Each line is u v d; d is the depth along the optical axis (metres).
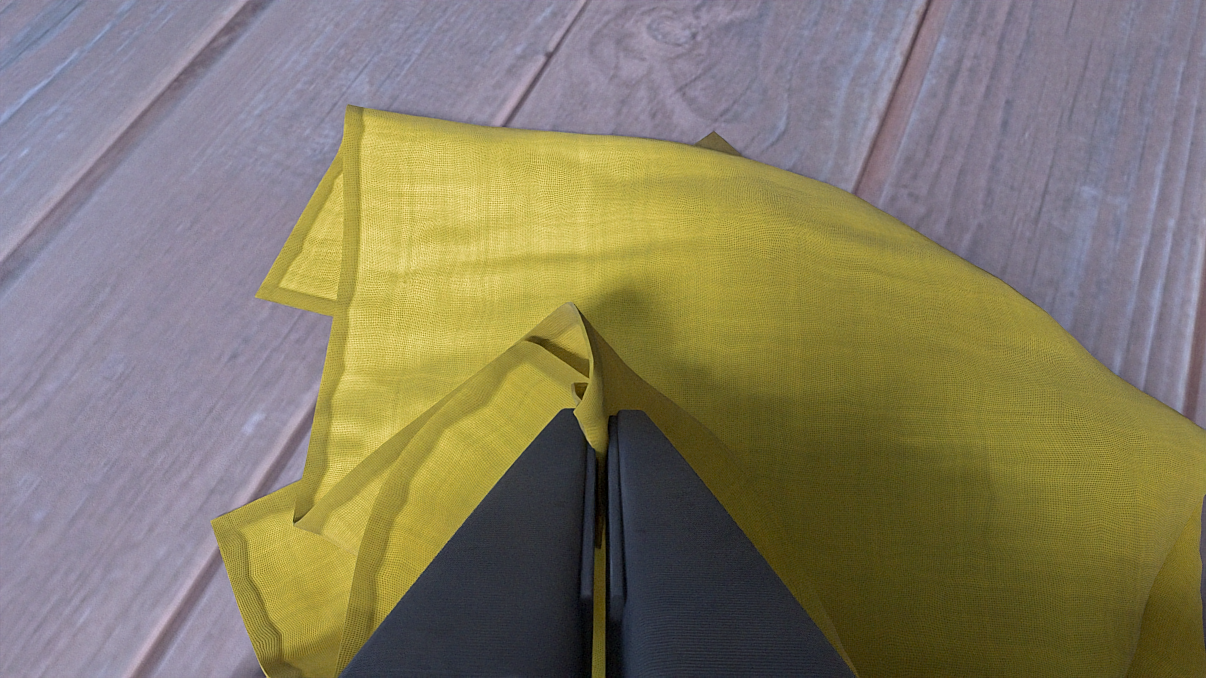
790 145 0.213
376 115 0.194
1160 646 0.151
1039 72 0.227
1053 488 0.147
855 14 0.235
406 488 0.136
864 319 0.164
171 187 0.202
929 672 0.145
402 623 0.072
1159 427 0.153
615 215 0.181
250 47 0.223
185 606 0.159
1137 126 0.219
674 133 0.214
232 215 0.199
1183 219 0.206
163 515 0.167
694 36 0.230
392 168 0.190
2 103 0.213
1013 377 0.158
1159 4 0.240
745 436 0.162
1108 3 0.240
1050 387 0.156
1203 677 0.148
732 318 0.166
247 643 0.156
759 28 0.232
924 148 0.214
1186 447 0.153
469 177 0.189
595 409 0.110
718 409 0.163
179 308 0.188
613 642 0.081
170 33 0.225
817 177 0.209
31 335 0.184
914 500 0.153
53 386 0.178
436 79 0.220
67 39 0.223
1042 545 0.144
